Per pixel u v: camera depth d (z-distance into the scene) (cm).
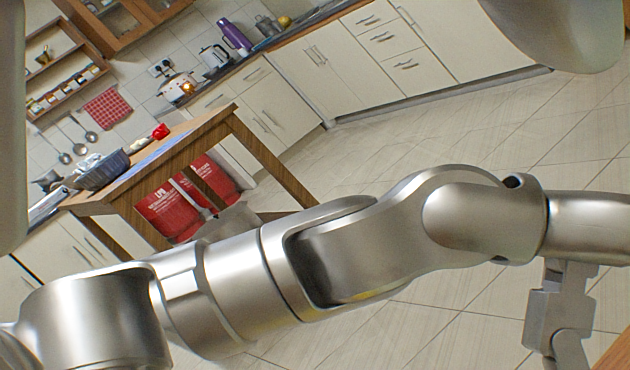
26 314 38.2
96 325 36.7
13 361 7.0
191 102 554.9
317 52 525.0
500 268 241.1
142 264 38.4
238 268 37.0
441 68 444.1
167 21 608.7
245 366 291.4
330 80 542.8
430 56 442.3
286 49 550.9
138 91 596.8
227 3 630.4
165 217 545.4
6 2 5.2
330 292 37.0
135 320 37.8
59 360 35.9
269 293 36.6
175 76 567.6
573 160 279.7
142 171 307.9
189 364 328.3
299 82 576.6
